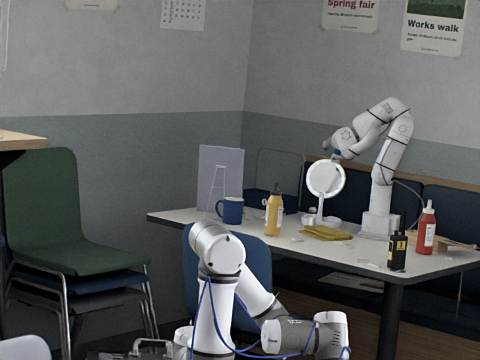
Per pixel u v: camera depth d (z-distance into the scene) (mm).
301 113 5595
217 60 5587
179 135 5462
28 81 4693
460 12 5059
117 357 4157
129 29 5090
